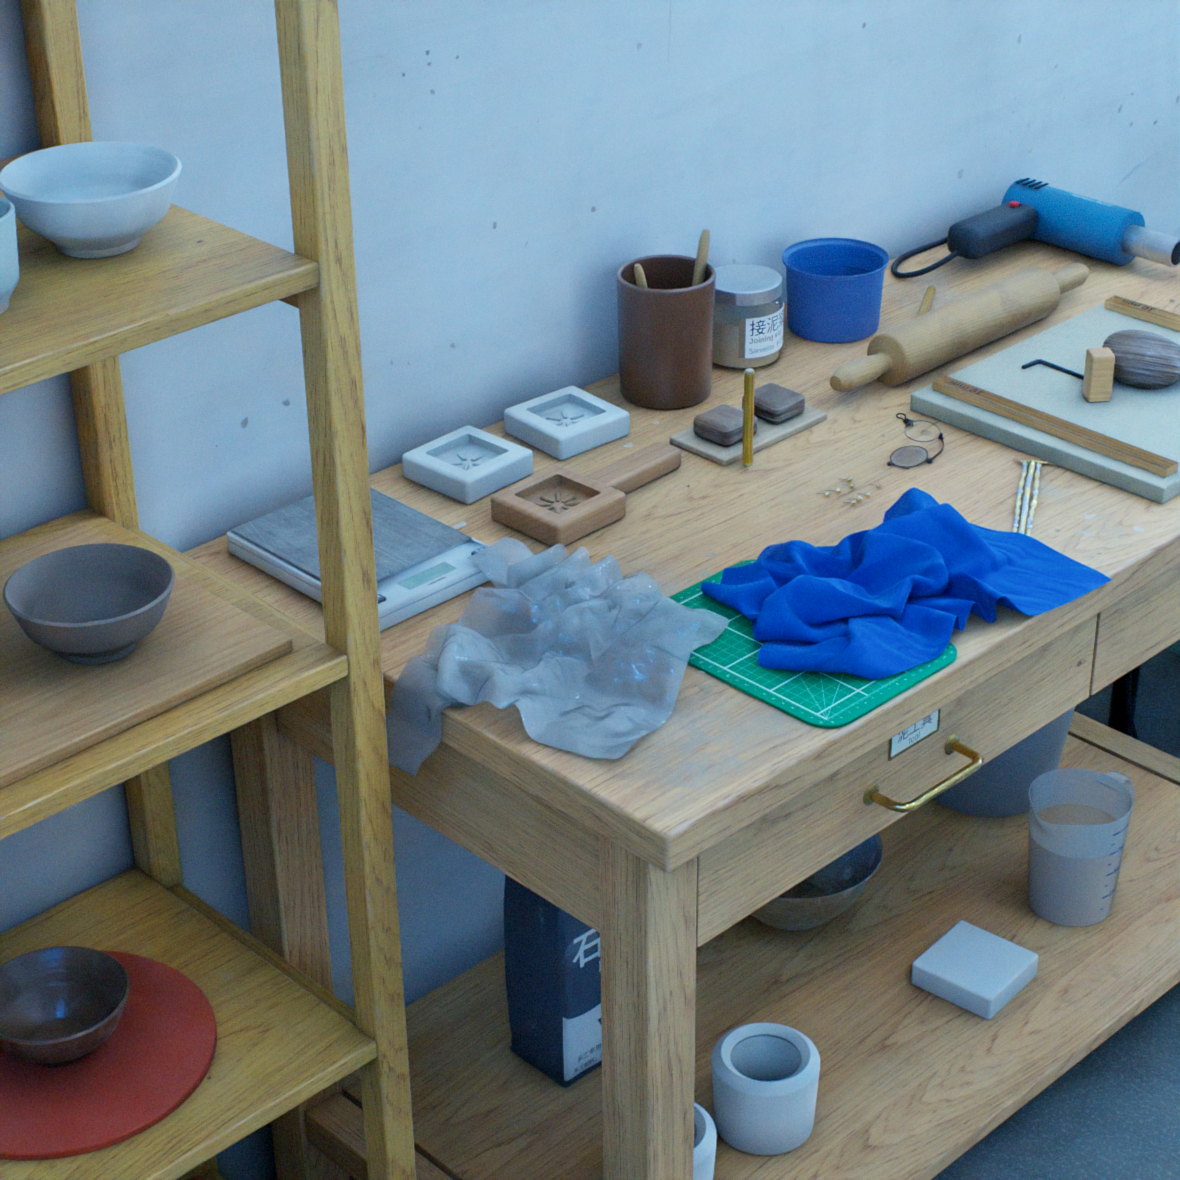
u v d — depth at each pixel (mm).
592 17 2247
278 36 1577
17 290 1597
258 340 2094
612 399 2385
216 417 2090
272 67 2000
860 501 2176
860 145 2607
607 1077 1938
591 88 2279
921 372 2405
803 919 2585
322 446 1716
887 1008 2517
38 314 1560
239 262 1638
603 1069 1938
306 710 2118
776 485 2211
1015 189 2744
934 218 2754
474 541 2076
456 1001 2536
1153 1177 2528
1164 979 2554
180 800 2222
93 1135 1870
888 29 2571
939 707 1926
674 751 1815
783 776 1797
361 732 1830
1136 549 2092
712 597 2004
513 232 2272
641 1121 1924
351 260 1654
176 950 2089
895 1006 2520
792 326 2523
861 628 1922
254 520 2110
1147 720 3323
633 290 2305
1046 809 2668
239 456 2125
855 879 2670
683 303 2301
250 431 2124
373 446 2239
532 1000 2385
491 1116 2377
